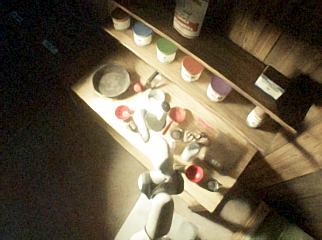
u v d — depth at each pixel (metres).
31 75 2.827
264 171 1.891
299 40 0.904
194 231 1.489
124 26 1.547
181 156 1.689
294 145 1.391
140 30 1.451
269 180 1.937
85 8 2.050
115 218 2.237
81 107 2.605
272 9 0.897
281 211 2.205
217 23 1.158
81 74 2.221
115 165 2.442
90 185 2.352
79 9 2.150
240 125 1.345
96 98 1.843
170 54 1.406
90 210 2.256
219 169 1.642
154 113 1.422
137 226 1.492
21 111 2.636
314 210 1.740
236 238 2.071
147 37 1.464
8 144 2.476
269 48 1.047
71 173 2.390
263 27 0.990
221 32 1.207
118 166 2.439
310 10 0.785
